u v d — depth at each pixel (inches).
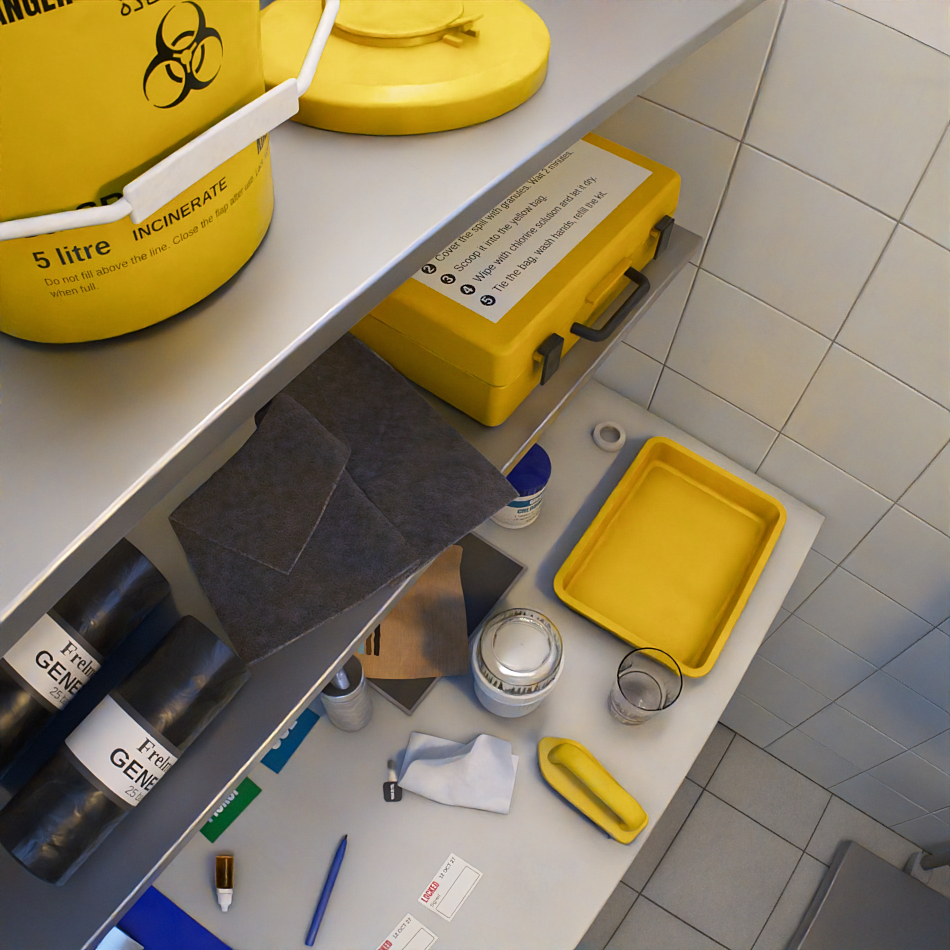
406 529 26.71
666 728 37.83
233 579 25.29
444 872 33.48
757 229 35.47
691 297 41.01
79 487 11.34
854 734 59.93
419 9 17.64
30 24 7.88
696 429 47.86
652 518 44.43
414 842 34.21
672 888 64.28
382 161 16.13
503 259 28.33
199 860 32.93
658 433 48.00
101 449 11.74
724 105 31.96
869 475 41.27
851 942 58.50
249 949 30.86
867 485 41.93
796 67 28.62
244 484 26.89
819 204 32.44
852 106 28.28
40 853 17.84
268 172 13.94
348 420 29.10
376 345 29.97
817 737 63.95
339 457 27.18
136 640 24.02
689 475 45.91
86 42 8.50
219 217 12.52
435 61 16.76
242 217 13.17
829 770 66.65
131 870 20.02
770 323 38.83
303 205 15.19
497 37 17.63
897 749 57.41
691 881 64.64
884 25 25.12
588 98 18.10
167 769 20.78
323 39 12.11
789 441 43.56
